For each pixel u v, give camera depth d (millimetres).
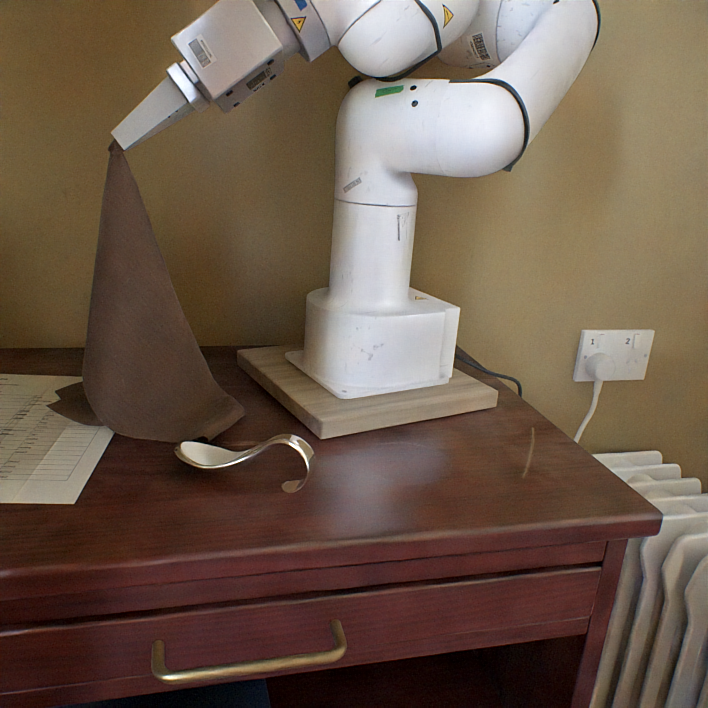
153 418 585
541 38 587
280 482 511
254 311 832
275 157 778
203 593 448
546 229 894
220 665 429
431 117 559
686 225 945
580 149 868
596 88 847
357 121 598
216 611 451
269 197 791
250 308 829
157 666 425
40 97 700
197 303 811
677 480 907
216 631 455
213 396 630
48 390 643
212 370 725
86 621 431
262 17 492
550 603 524
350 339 634
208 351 782
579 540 495
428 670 731
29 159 716
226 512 467
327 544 443
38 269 754
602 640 559
